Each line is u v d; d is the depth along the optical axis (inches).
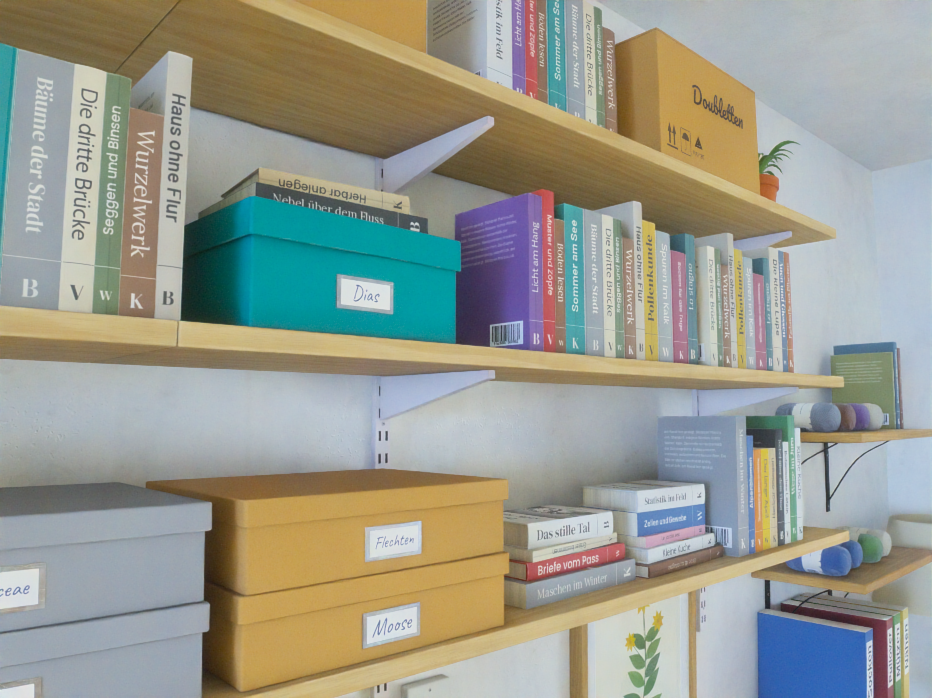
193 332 24.28
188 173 35.61
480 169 44.82
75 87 23.01
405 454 43.29
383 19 30.97
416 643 30.05
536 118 37.01
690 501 48.11
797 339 80.04
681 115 46.53
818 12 60.24
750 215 54.83
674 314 45.47
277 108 35.67
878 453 94.72
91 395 31.98
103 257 23.27
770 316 54.25
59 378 31.14
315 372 38.29
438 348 31.33
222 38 28.83
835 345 83.28
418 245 32.15
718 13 60.83
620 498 45.93
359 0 30.19
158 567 23.48
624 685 54.37
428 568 30.52
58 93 22.66
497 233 38.70
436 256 32.85
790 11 60.22
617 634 54.17
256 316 26.72
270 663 25.73
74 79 23.01
